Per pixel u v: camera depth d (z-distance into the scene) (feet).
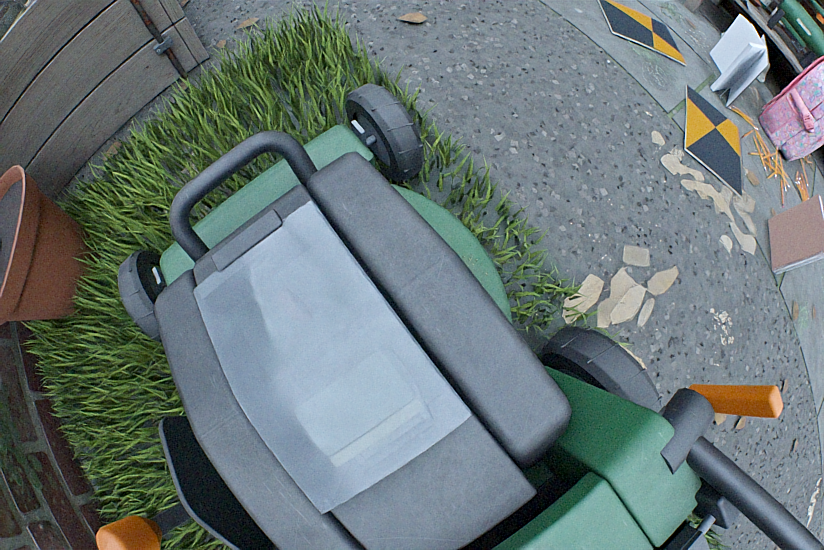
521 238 1.596
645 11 2.237
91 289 1.322
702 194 1.718
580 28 2.045
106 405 1.257
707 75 2.058
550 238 1.628
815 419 1.307
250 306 0.881
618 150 1.774
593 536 0.473
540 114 1.810
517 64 1.905
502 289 1.183
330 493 0.661
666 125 1.856
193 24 2.057
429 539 0.576
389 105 1.220
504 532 1.099
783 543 0.202
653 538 0.462
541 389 0.637
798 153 1.639
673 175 1.751
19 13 1.105
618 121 1.831
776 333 1.512
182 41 1.626
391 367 0.677
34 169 1.313
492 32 1.982
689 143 1.791
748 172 1.792
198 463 0.784
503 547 0.512
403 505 0.595
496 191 1.651
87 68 1.201
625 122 1.822
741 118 1.963
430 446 0.628
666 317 1.533
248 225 0.809
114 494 1.190
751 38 1.500
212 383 0.644
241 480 0.578
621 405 0.657
